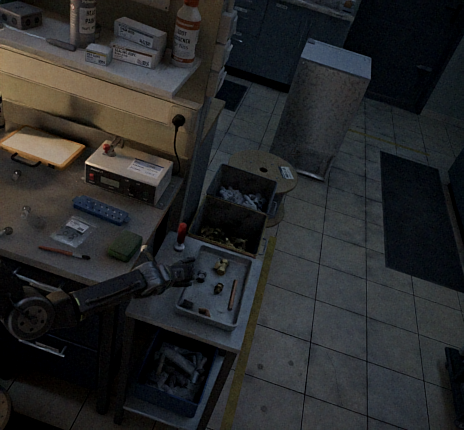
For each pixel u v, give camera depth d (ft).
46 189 4.803
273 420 6.368
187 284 4.058
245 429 6.183
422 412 6.994
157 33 4.078
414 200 11.662
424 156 13.743
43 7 4.675
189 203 6.935
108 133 5.360
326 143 10.695
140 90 4.852
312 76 9.845
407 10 14.960
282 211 9.990
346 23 13.159
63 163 5.107
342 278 8.874
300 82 9.992
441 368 7.725
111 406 6.022
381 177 12.196
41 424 5.656
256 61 14.451
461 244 10.649
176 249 5.017
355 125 14.332
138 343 6.817
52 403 5.884
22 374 6.083
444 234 10.786
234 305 4.624
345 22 13.149
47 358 5.310
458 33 14.447
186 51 4.208
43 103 5.397
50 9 4.670
